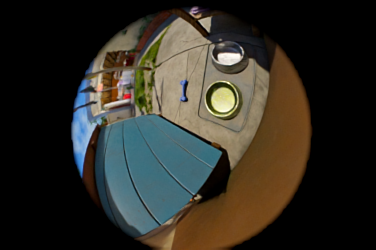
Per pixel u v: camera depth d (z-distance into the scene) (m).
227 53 0.173
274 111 0.099
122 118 3.754
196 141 0.352
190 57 0.308
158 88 0.639
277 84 0.065
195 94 0.387
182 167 0.208
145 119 0.508
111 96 2.895
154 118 0.552
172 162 0.218
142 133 0.330
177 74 0.423
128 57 2.154
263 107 0.181
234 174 0.264
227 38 0.121
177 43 0.301
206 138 0.427
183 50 0.309
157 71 0.583
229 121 0.305
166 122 0.509
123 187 0.085
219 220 0.076
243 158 0.265
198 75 0.331
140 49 1.001
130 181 0.112
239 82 0.215
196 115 0.428
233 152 0.332
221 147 0.375
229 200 0.133
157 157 0.222
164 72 0.509
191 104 0.427
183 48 0.300
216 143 0.383
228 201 0.133
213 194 0.351
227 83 0.214
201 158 0.255
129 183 0.105
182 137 0.365
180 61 0.365
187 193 0.134
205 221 0.114
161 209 0.082
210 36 0.159
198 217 0.190
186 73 0.374
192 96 0.404
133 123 0.413
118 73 2.357
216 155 0.277
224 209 0.110
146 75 0.826
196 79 0.348
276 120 0.087
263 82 0.141
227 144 0.346
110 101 2.983
